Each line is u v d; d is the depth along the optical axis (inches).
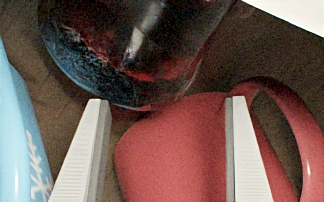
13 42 10.08
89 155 6.19
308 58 13.02
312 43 12.67
